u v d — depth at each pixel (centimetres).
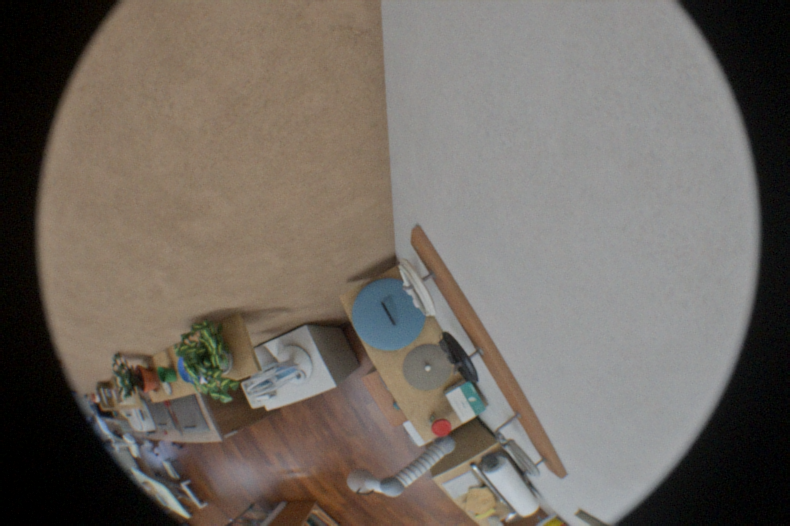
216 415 74.0
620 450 6.6
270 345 101.6
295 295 70.3
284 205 34.9
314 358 100.1
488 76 11.9
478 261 26.7
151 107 10.2
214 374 38.4
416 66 18.0
